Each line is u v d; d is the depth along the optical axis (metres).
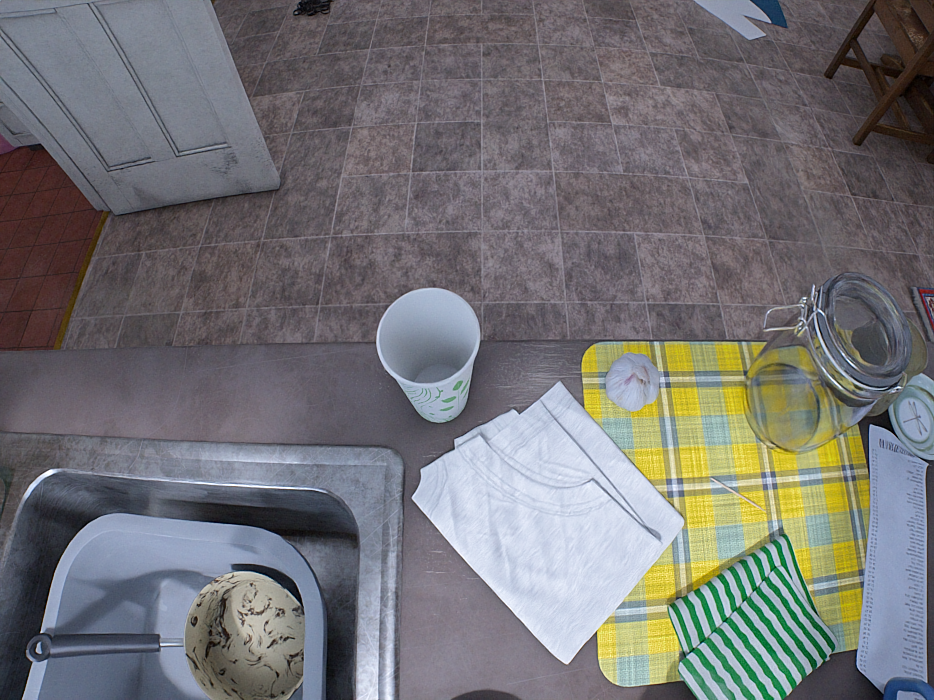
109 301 1.642
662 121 1.947
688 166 1.847
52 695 0.419
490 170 1.828
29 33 1.141
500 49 2.134
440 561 0.443
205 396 0.504
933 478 0.458
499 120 1.936
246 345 0.529
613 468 0.466
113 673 0.493
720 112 1.986
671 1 2.359
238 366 0.518
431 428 0.491
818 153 1.912
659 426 0.486
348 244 1.705
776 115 1.999
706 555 0.437
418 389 0.402
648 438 0.482
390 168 1.840
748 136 1.931
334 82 2.062
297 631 0.559
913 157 1.940
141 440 0.481
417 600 0.429
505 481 0.461
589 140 1.893
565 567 0.431
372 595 0.429
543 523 0.446
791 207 1.781
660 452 0.476
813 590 0.419
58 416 0.495
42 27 1.132
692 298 1.614
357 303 1.614
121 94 1.338
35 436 0.481
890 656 0.390
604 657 0.406
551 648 0.405
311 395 0.505
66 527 0.512
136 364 0.520
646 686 0.397
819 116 2.016
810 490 0.457
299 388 0.508
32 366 0.521
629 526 0.440
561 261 1.669
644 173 1.827
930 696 0.311
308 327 1.583
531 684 0.401
